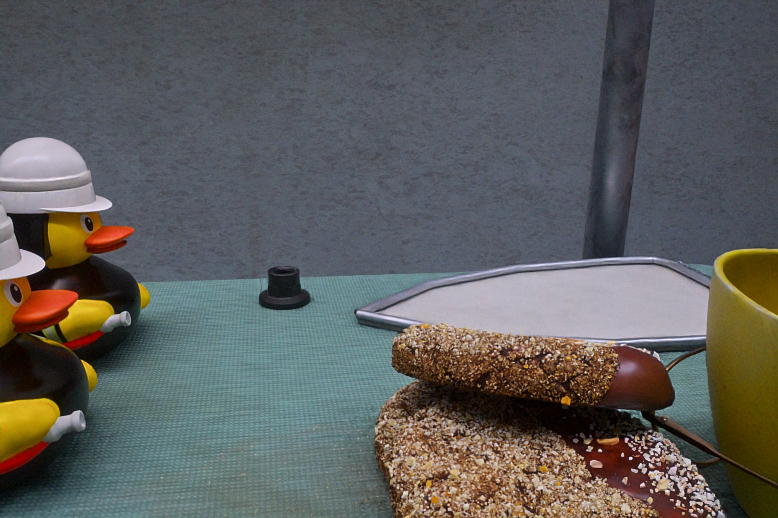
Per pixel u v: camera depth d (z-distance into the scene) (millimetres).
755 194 685
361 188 610
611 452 183
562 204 650
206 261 604
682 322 358
